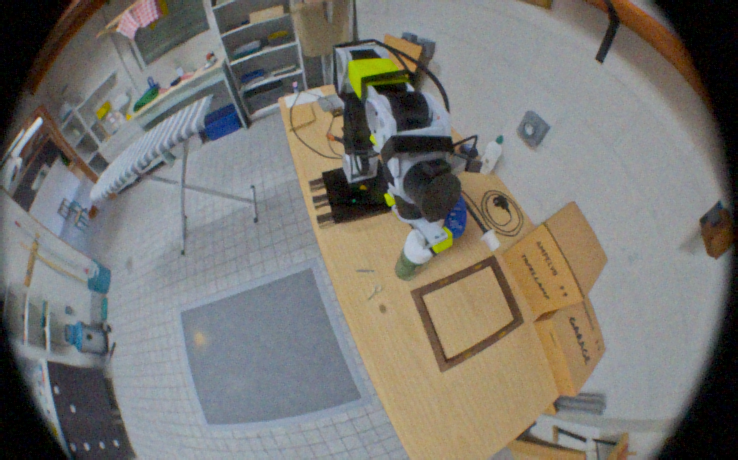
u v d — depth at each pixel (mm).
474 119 720
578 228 373
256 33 1465
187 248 1372
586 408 282
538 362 400
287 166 1749
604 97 206
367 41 267
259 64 1827
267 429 814
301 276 1292
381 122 217
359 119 398
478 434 324
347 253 573
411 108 212
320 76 2305
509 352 428
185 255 1344
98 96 697
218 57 1494
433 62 757
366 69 240
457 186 216
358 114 388
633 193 218
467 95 689
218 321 1124
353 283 534
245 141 1969
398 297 516
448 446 317
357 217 583
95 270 936
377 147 279
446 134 218
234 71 1621
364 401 940
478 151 782
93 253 1282
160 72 1180
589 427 234
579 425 292
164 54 1068
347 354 1074
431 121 236
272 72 1952
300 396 942
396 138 201
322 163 733
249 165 1780
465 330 469
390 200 391
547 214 551
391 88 234
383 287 529
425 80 878
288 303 1209
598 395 285
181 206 1124
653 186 149
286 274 1296
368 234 599
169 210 1562
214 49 1382
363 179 561
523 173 600
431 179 203
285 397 932
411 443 332
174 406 759
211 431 732
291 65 1894
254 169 1749
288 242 1406
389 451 773
